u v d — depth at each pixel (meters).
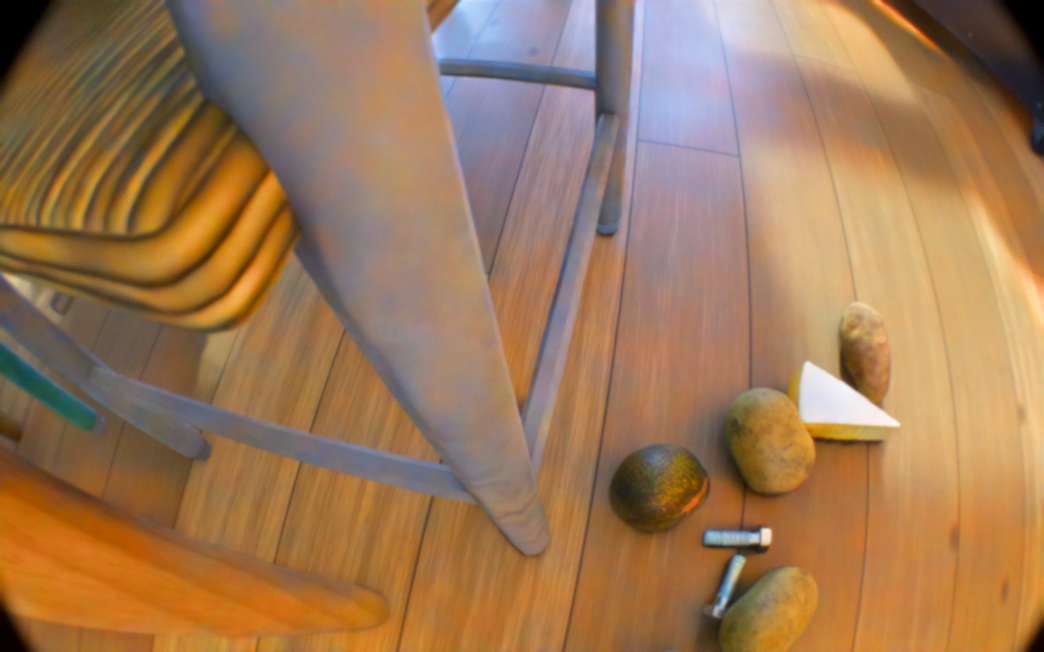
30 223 0.053
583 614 0.422
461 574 0.444
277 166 0.058
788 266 0.572
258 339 0.569
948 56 0.858
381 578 0.444
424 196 0.074
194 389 0.544
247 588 0.207
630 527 0.456
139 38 0.074
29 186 0.054
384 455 0.287
